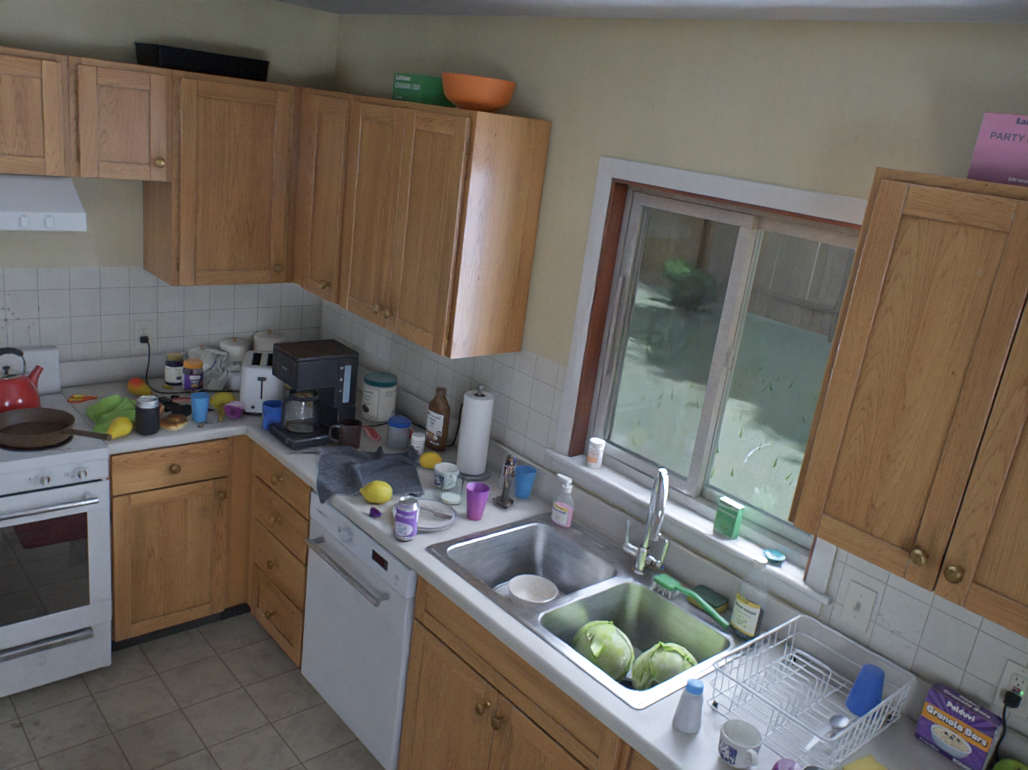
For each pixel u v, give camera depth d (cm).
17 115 267.4
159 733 289.2
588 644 222.0
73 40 298.3
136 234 332.5
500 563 265.6
